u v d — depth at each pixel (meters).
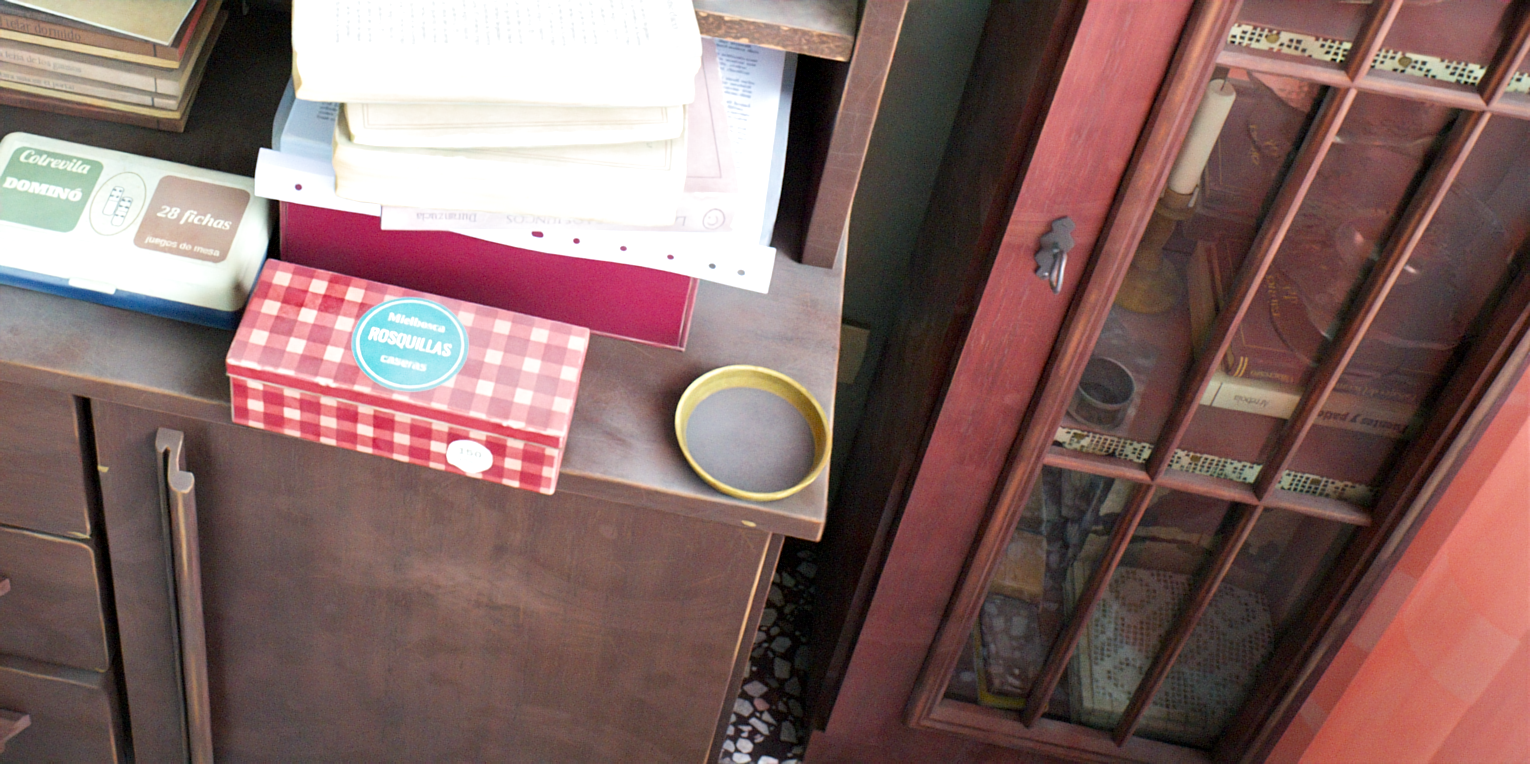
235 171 1.315
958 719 1.692
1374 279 1.269
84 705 1.481
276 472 1.242
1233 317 1.310
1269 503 1.431
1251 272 1.281
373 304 1.165
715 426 1.191
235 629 1.381
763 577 1.255
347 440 1.158
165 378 1.192
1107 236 1.271
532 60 1.066
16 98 1.337
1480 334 1.293
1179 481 1.436
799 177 1.345
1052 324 1.345
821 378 1.225
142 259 1.202
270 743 1.484
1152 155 1.215
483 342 1.150
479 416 1.114
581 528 1.222
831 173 1.228
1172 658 1.581
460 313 1.165
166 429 1.232
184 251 1.209
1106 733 1.687
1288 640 1.544
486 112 1.079
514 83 1.073
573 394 1.130
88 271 1.208
